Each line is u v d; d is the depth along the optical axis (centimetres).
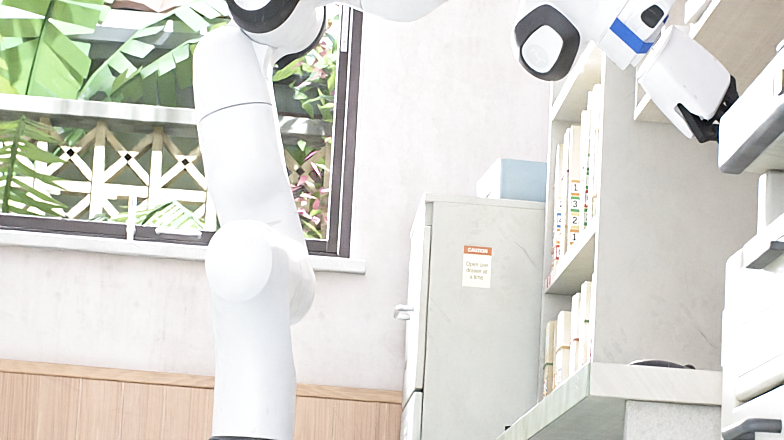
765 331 183.1
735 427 177.2
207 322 507.6
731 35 321.0
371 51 518.6
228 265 281.4
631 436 208.9
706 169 383.0
